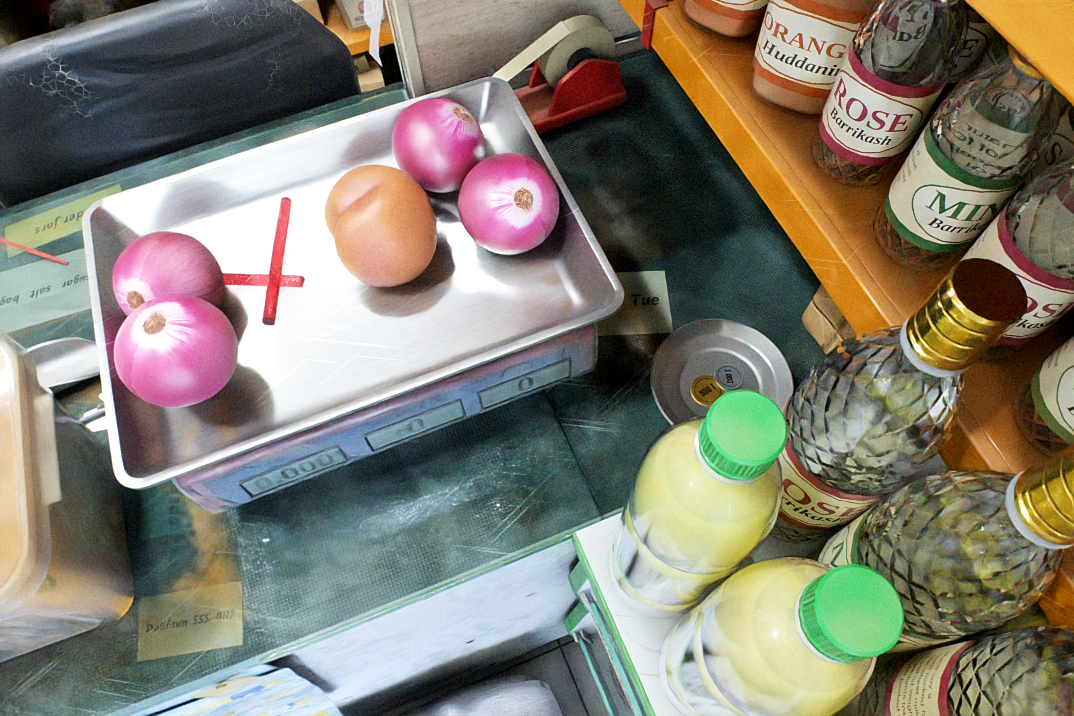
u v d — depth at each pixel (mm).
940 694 353
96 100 725
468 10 713
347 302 552
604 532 584
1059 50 98
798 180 479
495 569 580
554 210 533
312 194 601
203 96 764
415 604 632
